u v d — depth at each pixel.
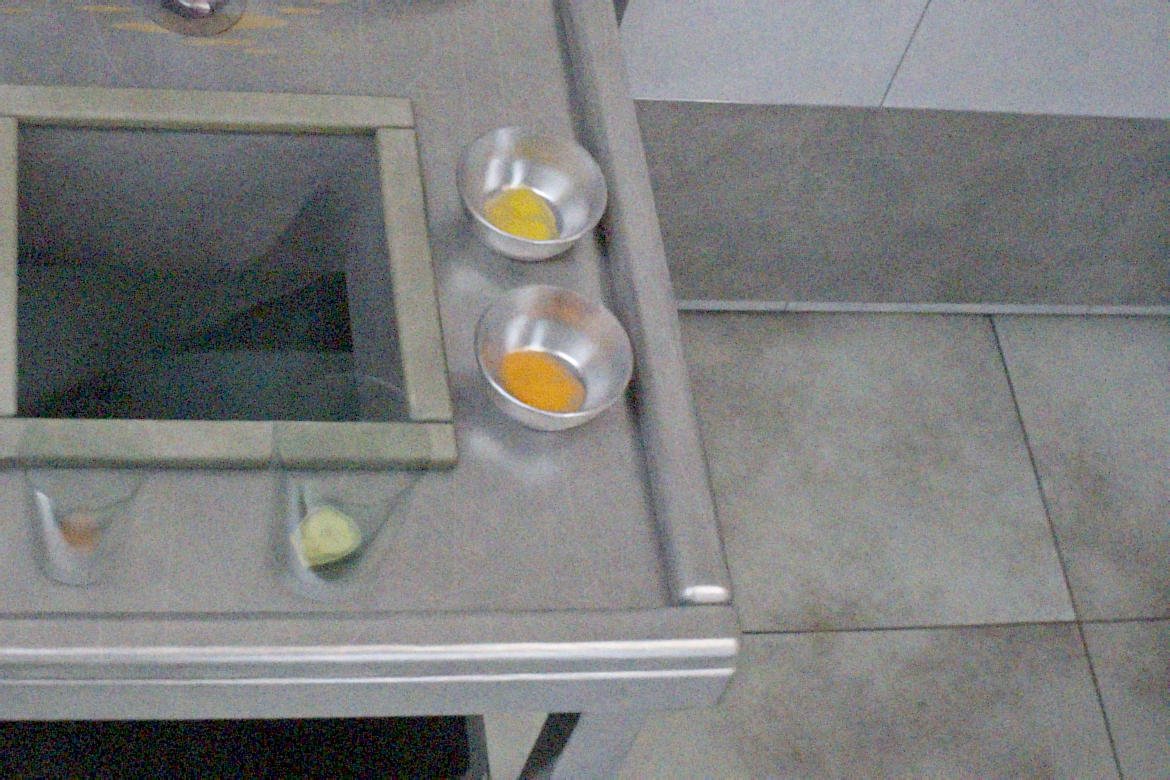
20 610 1.106
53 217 1.361
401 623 1.114
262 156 1.339
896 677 2.161
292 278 1.603
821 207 2.267
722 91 2.118
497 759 2.039
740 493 2.263
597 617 1.135
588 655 1.124
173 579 1.132
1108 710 2.176
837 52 2.093
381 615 1.116
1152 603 2.263
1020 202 2.297
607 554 1.184
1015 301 2.432
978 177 2.258
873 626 2.193
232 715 1.129
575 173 1.313
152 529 1.147
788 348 2.386
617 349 1.234
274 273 1.597
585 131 1.352
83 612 1.090
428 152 1.332
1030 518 2.304
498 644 1.116
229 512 1.161
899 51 2.101
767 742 2.095
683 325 2.381
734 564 2.210
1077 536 2.300
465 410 1.225
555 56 1.397
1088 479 2.347
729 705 2.113
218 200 1.366
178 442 1.167
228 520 1.158
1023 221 2.323
